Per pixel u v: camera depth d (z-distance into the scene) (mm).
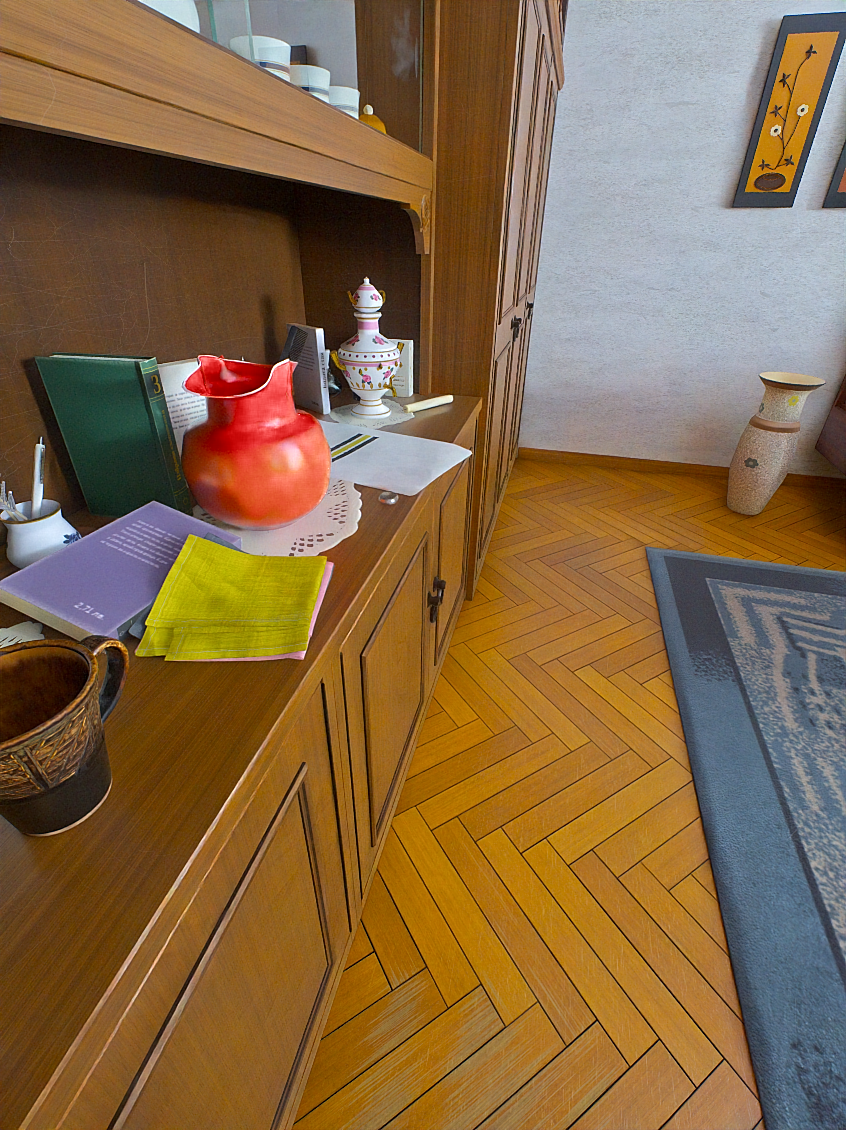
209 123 427
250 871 408
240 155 470
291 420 625
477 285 1143
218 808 349
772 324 2170
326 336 1260
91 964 274
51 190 615
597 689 1327
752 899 902
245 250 989
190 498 755
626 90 1925
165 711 419
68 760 306
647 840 995
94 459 657
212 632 487
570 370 2450
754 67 1816
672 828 1016
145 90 359
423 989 793
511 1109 685
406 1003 778
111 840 330
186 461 610
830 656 1436
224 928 375
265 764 400
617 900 904
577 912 887
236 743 394
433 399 1167
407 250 1124
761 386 2291
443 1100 691
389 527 689
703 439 2457
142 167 735
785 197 1948
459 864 952
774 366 2242
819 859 962
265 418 600
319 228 1145
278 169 530
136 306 760
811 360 2199
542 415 2584
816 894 911
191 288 864
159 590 516
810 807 1051
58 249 634
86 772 323
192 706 424
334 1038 743
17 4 274
